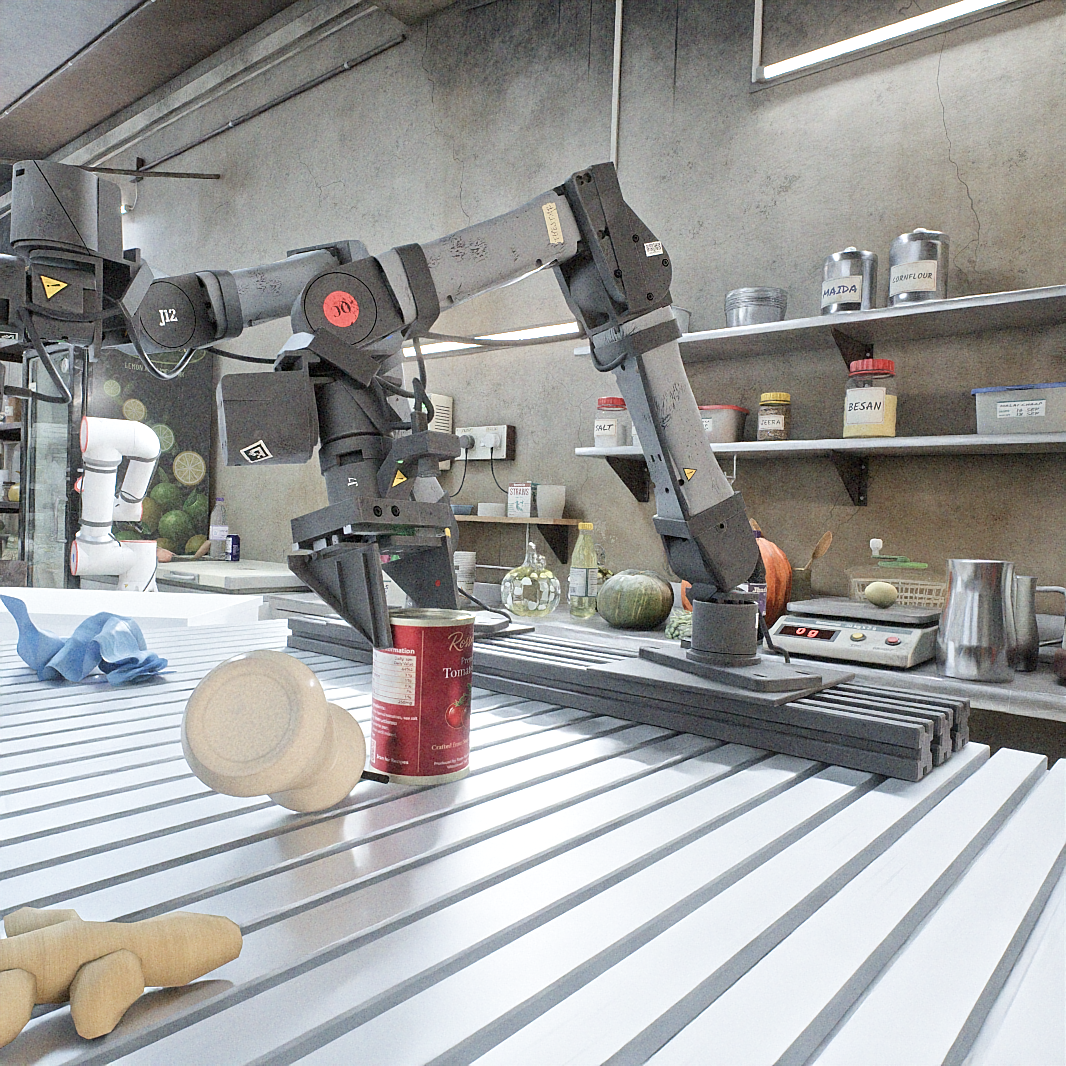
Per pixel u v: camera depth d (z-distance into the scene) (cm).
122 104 481.9
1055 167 190.2
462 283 65.5
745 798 56.7
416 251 63.4
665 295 72.8
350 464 61.5
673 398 73.6
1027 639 151.3
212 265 423.3
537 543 286.3
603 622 203.3
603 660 86.7
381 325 63.4
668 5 255.2
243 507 403.2
